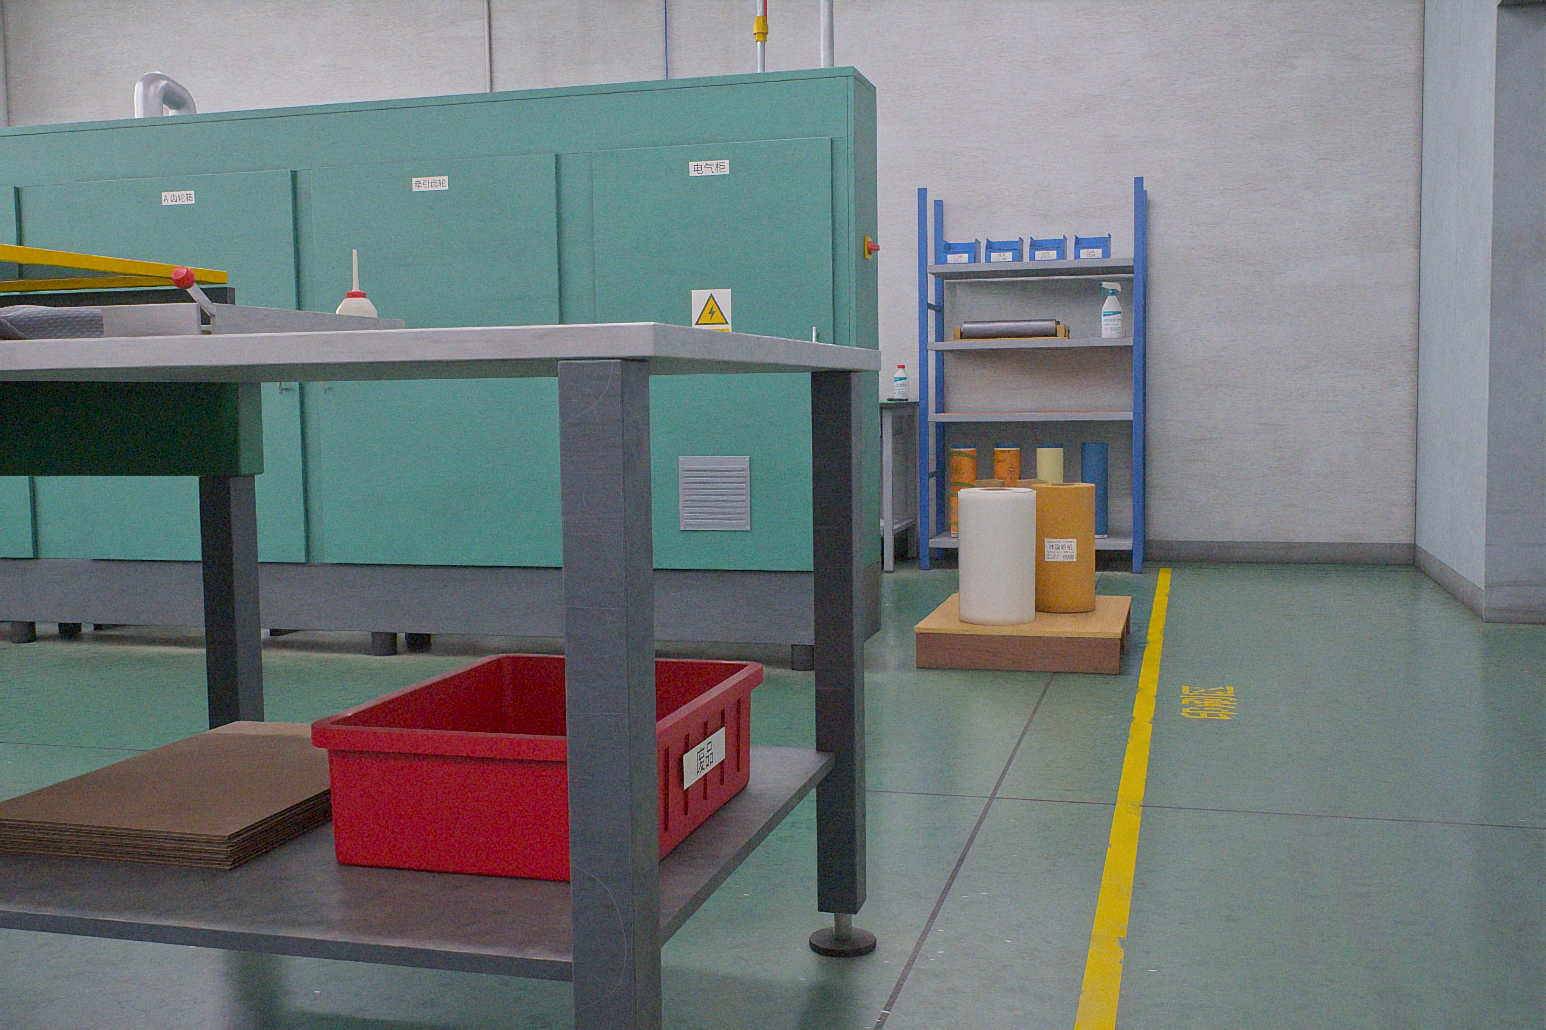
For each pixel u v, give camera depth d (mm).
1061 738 3623
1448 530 6117
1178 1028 1968
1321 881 2546
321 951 1484
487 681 2097
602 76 7902
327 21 8294
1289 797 3071
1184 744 3543
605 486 1315
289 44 8365
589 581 1326
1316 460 7120
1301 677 4342
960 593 4671
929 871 2630
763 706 4046
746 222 4466
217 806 1825
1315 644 4897
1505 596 5273
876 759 3441
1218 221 7154
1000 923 2367
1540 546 5232
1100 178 7281
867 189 4561
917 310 7561
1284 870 2607
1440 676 4327
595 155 4573
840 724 2221
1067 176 7321
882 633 5251
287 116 4861
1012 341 6926
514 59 8024
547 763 1632
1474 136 5604
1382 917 2369
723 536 4558
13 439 2565
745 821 1870
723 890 2545
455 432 4765
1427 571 6636
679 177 4509
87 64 8714
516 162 4642
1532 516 5231
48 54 8778
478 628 4817
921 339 7035
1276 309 7116
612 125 4572
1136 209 6738
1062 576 4796
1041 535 4824
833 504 2198
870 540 4636
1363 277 7005
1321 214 7032
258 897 1609
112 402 2508
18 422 2560
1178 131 7171
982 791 3152
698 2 7737
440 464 4787
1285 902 2445
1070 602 4800
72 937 2365
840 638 2211
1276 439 7160
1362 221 6988
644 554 1359
